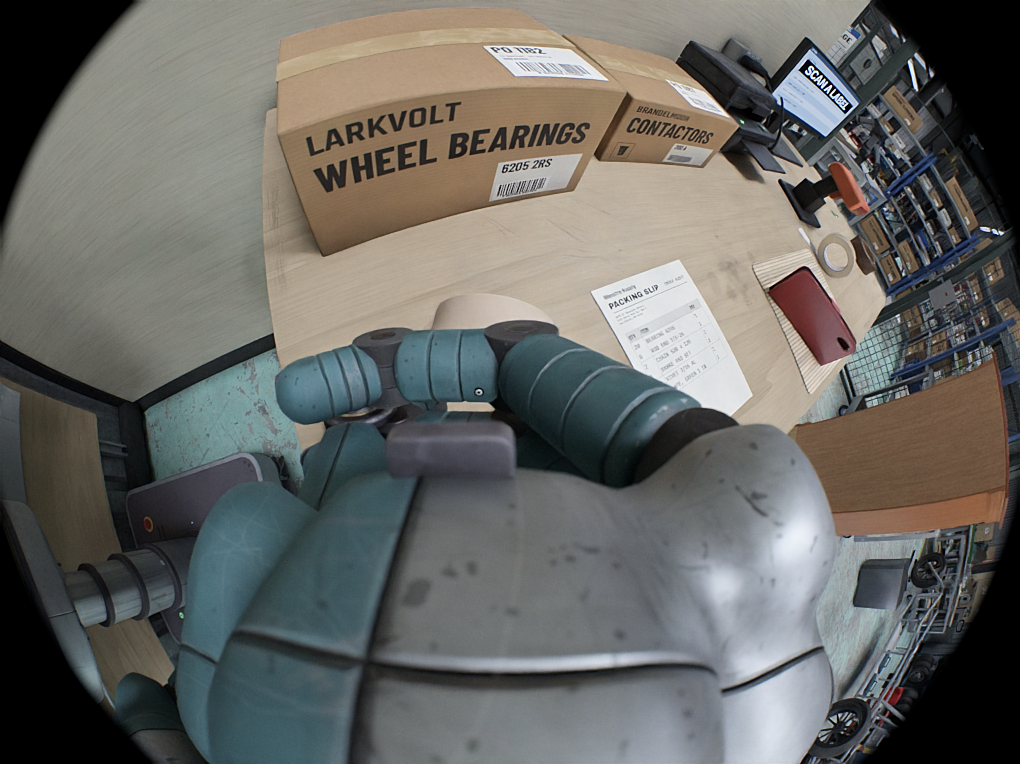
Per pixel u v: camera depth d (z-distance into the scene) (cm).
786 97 47.2
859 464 91.2
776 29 37.5
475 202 34.4
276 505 5.5
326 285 30.4
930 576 119.8
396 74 19.4
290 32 25.6
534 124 26.3
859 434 97.8
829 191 47.1
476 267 33.9
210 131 32.8
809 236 54.6
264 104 35.2
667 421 7.1
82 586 15.7
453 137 24.4
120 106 14.8
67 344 37.6
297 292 29.6
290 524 5.3
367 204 27.4
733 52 46.6
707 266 41.4
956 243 123.9
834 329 36.3
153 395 85.9
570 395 9.0
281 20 22.7
